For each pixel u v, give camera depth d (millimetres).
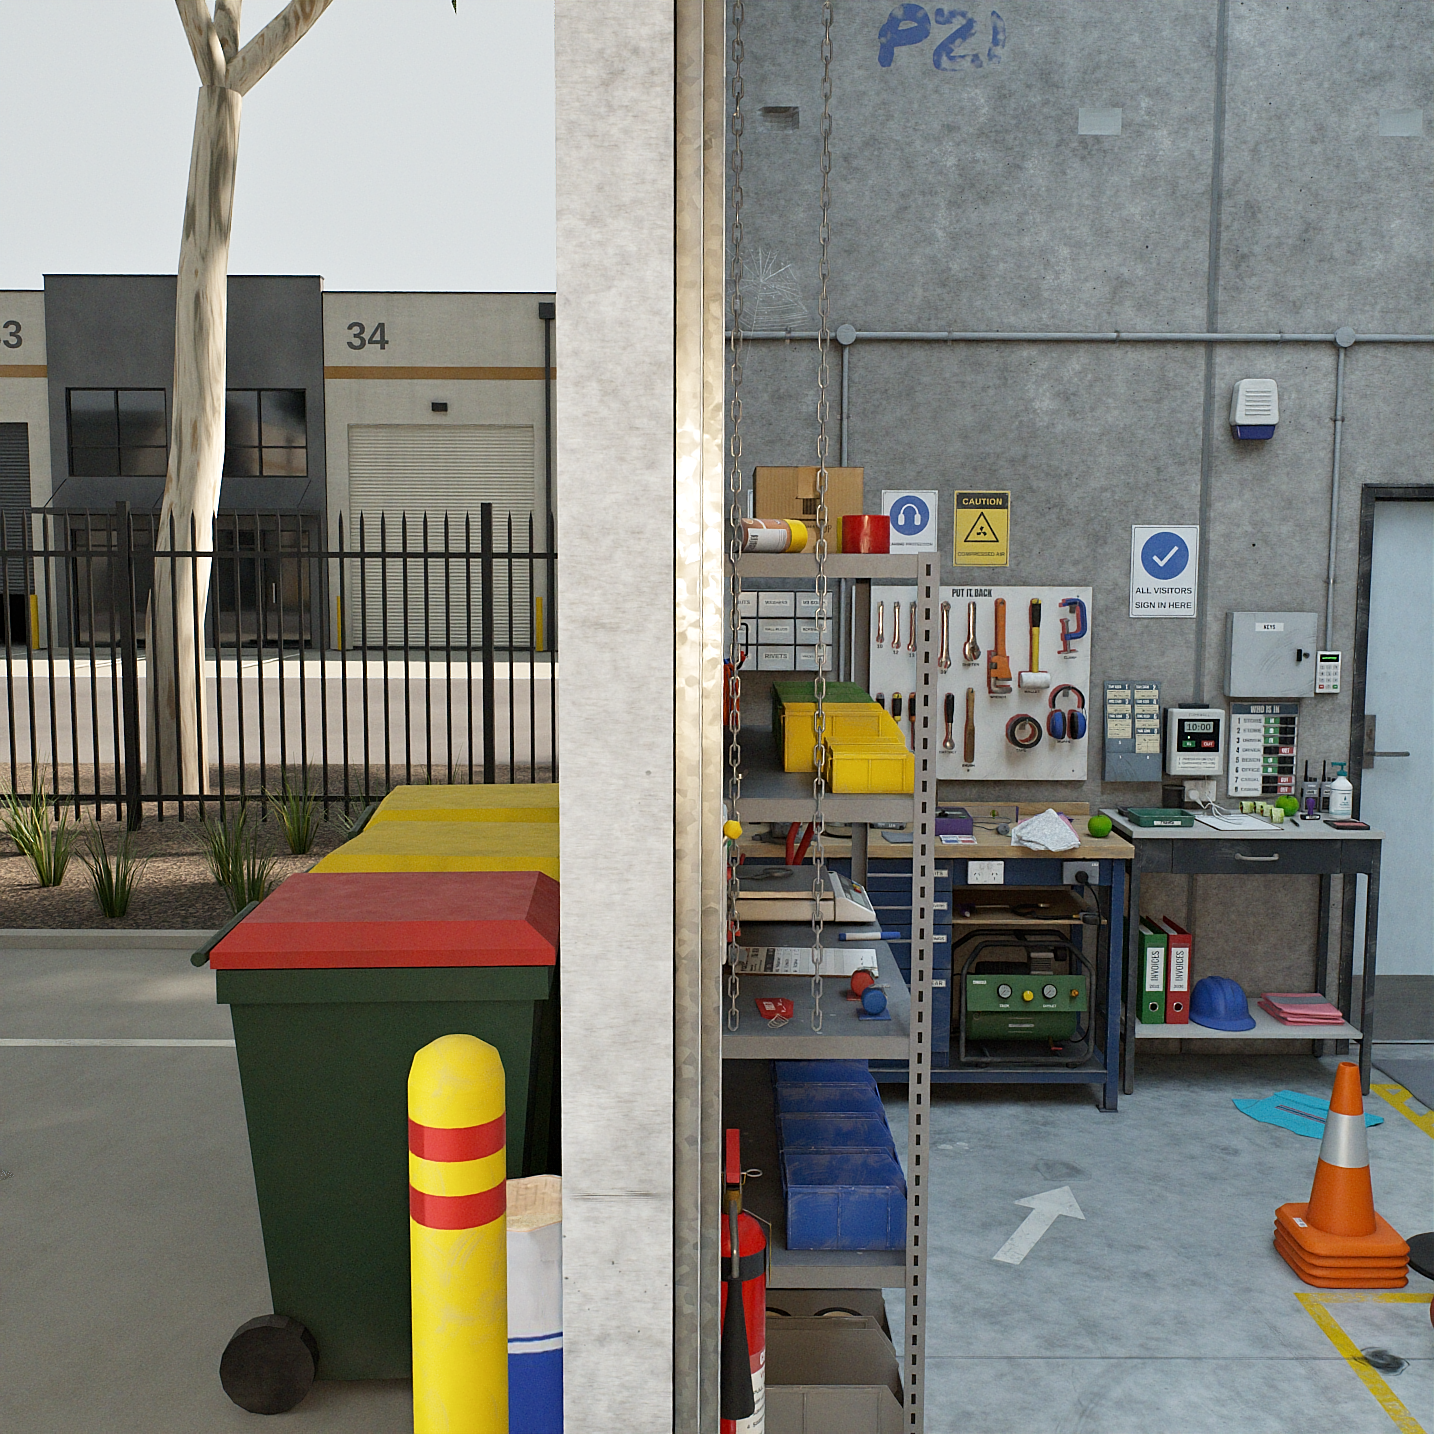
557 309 1903
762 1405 2570
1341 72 5173
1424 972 5593
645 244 1895
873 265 5236
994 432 5294
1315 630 5291
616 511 1929
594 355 1909
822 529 2236
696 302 1971
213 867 8215
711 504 1995
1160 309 5252
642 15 1867
